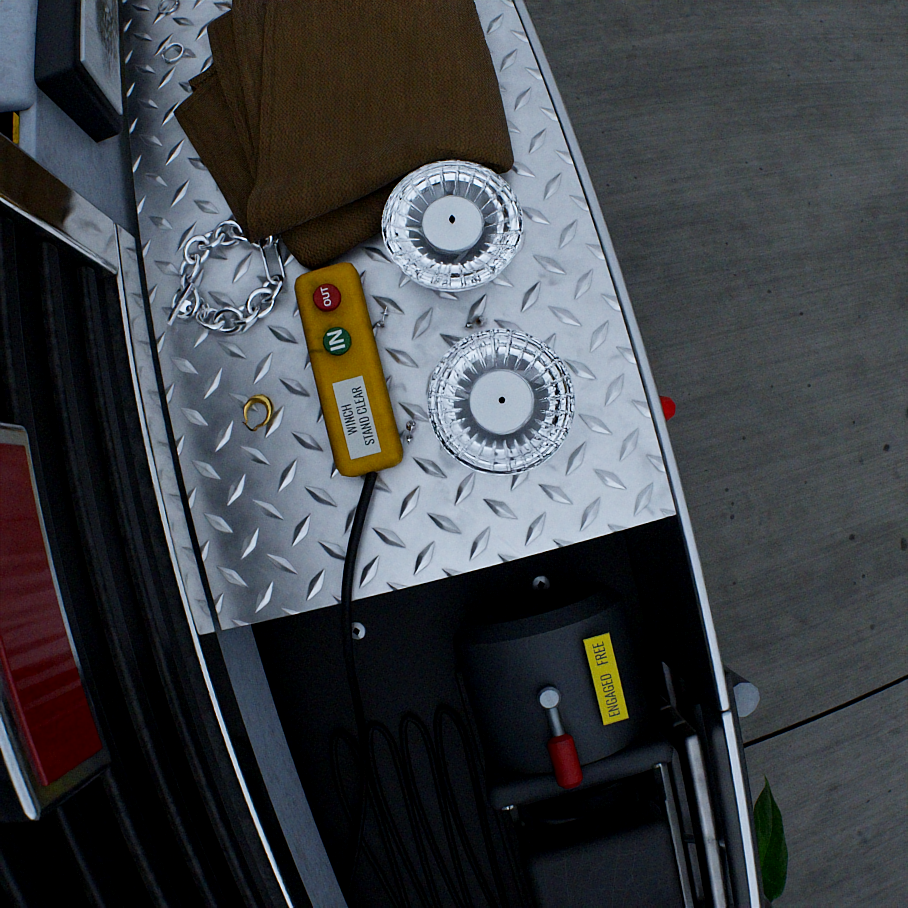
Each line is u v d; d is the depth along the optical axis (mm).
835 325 1279
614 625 570
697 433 1270
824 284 1283
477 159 478
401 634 712
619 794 583
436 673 709
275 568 507
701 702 550
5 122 758
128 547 424
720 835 634
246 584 507
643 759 537
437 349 514
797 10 1315
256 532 509
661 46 1309
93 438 417
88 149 469
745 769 551
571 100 1302
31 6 378
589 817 518
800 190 1292
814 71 1307
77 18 392
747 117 1300
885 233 1288
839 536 1259
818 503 1262
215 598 506
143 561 431
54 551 328
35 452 331
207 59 528
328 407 483
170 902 313
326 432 512
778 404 1272
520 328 515
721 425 1270
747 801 549
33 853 234
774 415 1271
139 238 557
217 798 424
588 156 1296
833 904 1218
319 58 494
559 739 526
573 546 715
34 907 210
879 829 1227
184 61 528
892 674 1244
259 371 514
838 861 1224
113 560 404
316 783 704
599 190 1293
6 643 225
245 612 506
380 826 694
